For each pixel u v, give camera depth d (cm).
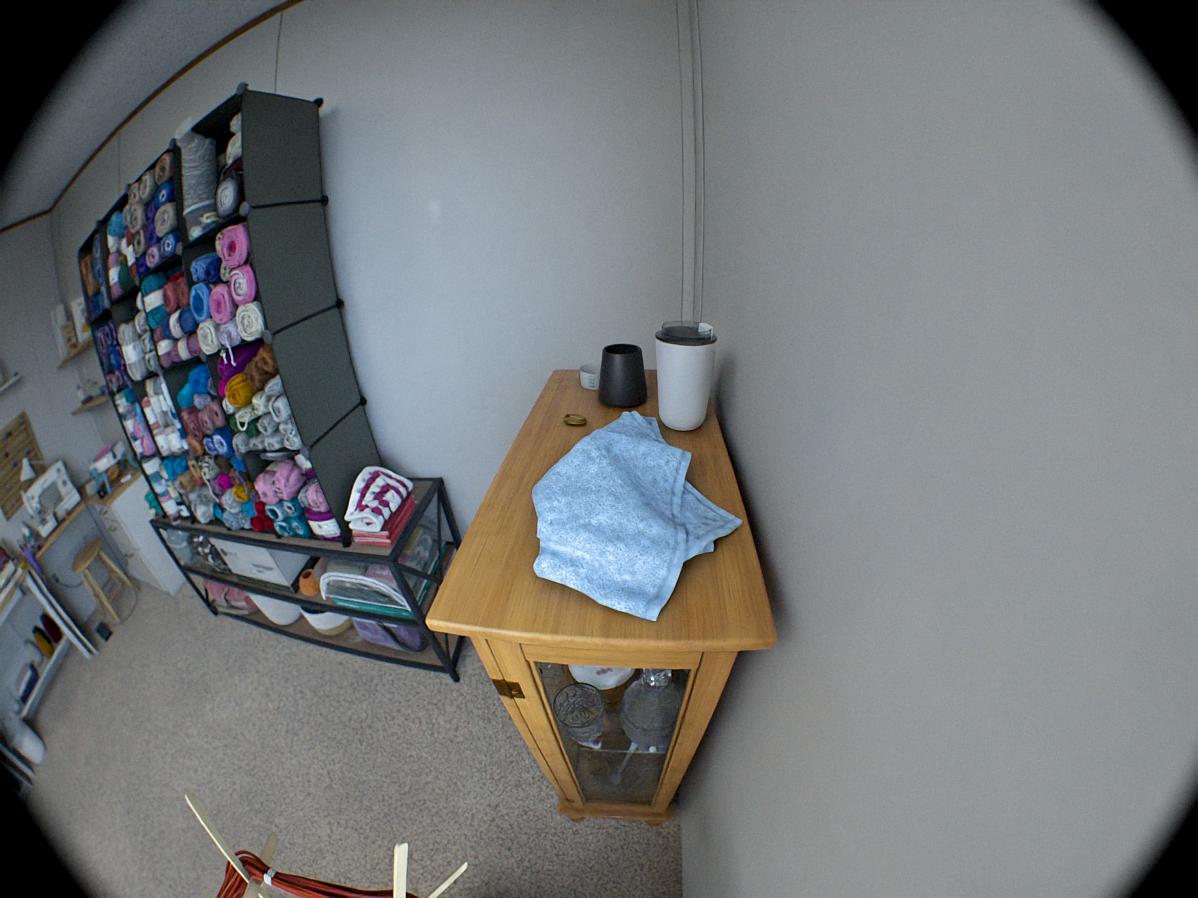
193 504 102.6
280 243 65.9
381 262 94.6
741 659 54.5
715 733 65.4
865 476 25.3
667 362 53.2
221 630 133.9
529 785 100.9
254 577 116.5
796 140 28.6
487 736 115.0
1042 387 9.8
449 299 101.2
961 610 14.5
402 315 103.4
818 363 32.4
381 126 72.7
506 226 90.6
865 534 25.0
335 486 97.6
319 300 84.7
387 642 129.7
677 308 101.1
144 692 89.2
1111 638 5.4
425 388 115.8
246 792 75.4
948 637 15.1
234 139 44.8
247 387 77.5
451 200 86.3
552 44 62.9
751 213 46.1
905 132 14.2
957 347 15.0
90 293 52.2
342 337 97.1
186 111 50.9
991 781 8.9
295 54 52.8
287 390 77.2
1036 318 9.5
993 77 6.3
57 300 72.0
